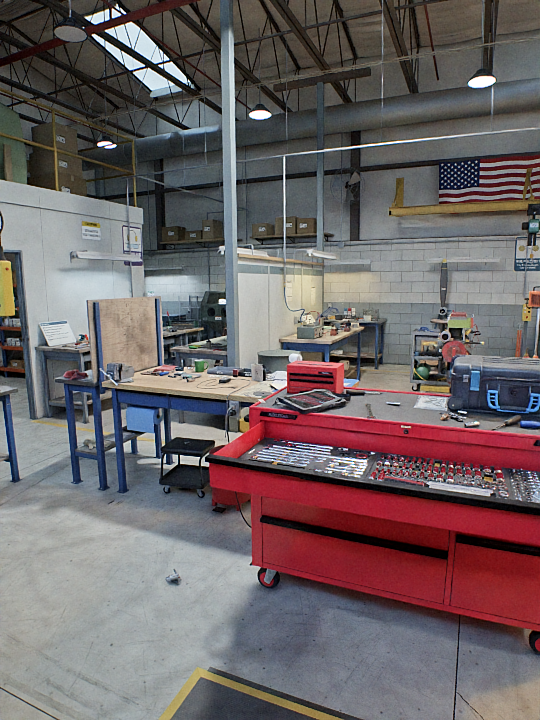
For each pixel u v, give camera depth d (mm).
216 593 2405
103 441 3623
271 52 8560
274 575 2405
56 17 7690
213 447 3653
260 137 8366
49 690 1781
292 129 8064
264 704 1723
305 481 1634
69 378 3601
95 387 3513
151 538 2944
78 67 9239
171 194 10729
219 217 10326
